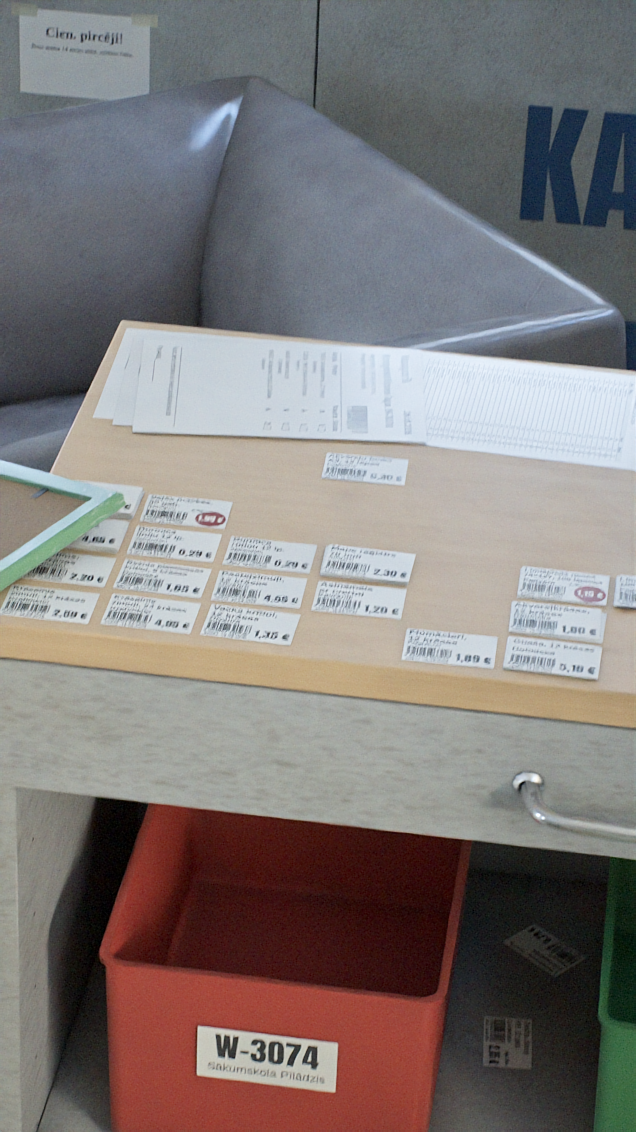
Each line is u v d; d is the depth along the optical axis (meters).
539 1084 2.164
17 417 2.916
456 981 2.266
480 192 3.252
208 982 1.997
